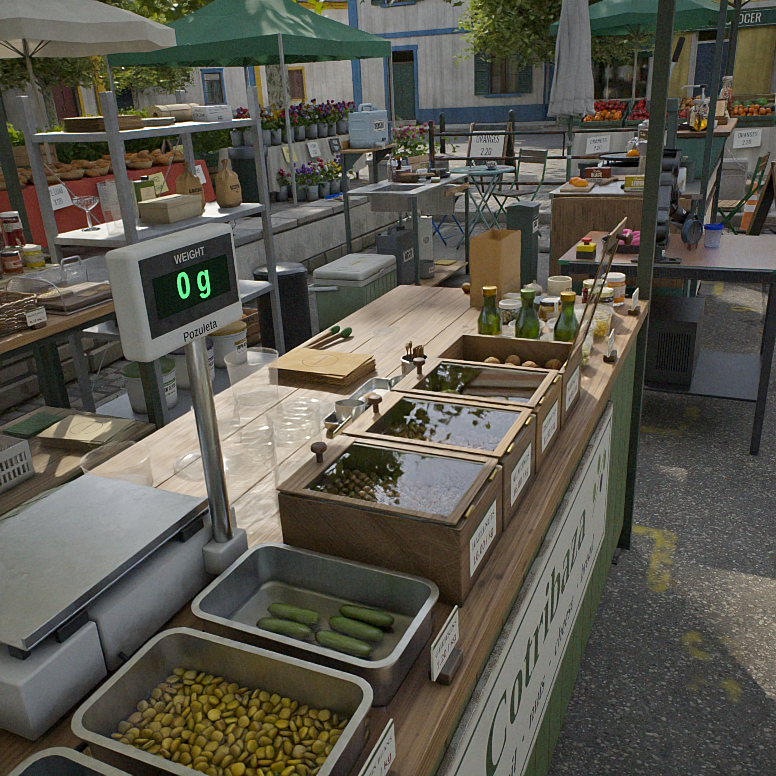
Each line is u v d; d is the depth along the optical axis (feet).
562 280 7.462
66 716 2.695
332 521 3.253
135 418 11.066
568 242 12.895
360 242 24.205
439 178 18.241
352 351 6.271
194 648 2.753
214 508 3.196
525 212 11.182
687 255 10.206
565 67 20.710
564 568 4.778
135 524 3.196
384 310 7.359
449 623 2.763
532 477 4.073
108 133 9.293
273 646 2.751
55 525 3.222
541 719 4.614
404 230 17.952
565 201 12.674
